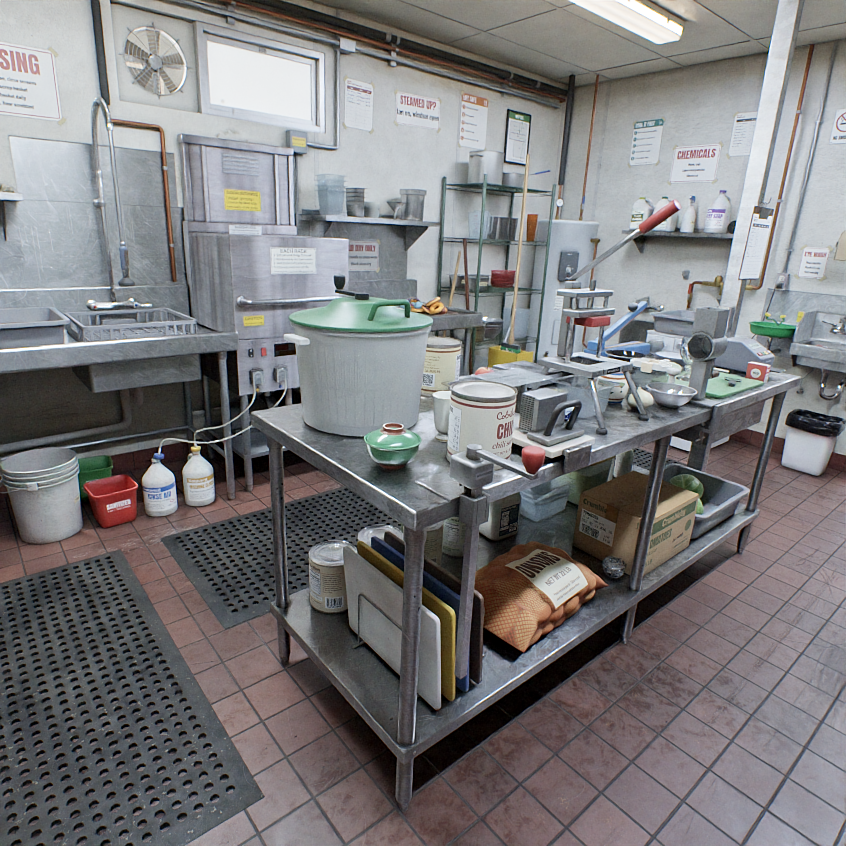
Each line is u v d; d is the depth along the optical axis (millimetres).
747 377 2324
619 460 2925
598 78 4432
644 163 4515
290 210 3451
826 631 2198
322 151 3572
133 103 2853
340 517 2895
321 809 1436
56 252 2816
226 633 2049
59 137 2697
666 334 4016
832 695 1877
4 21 2453
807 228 3743
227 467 2986
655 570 2136
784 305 3928
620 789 1524
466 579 1212
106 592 2221
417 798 1477
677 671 1961
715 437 2127
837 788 1545
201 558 2482
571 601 1791
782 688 1901
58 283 2858
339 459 1335
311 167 3555
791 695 1871
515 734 1684
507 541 2296
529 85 4534
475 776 1545
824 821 1452
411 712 1326
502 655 1666
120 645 1953
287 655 1897
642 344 2682
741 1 2985
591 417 1741
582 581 1827
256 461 3566
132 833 1341
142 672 1833
